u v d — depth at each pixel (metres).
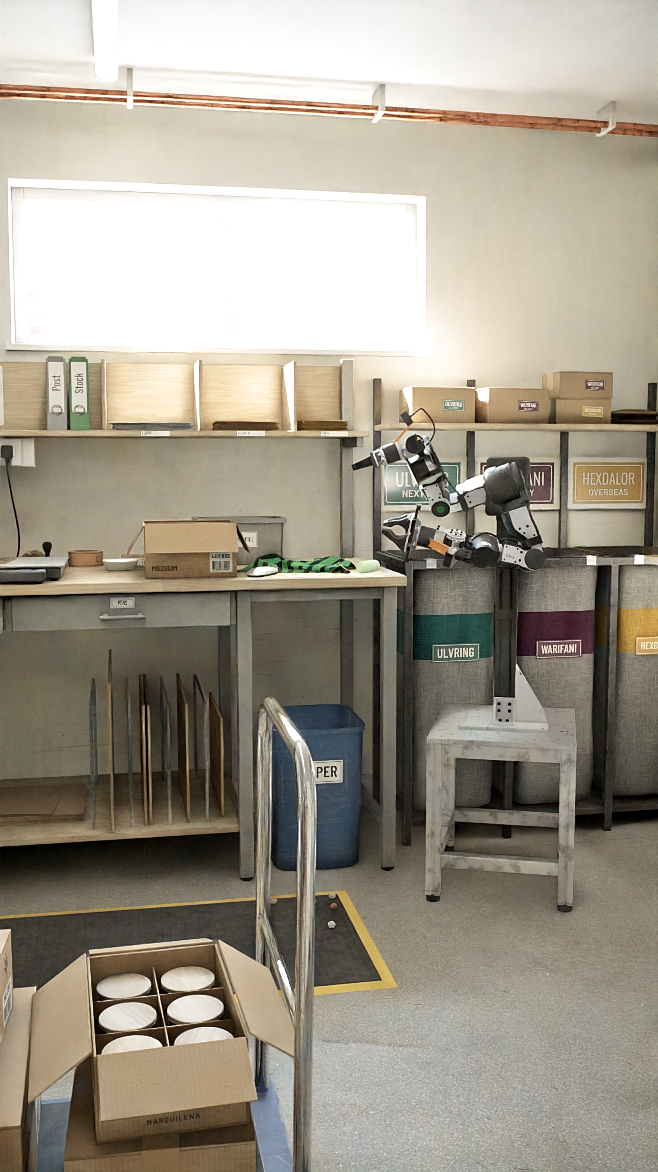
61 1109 1.758
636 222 3.899
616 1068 2.178
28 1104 1.494
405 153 3.715
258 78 3.396
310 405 3.705
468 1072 2.169
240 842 3.169
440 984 2.544
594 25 2.978
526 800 3.590
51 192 3.607
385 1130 1.977
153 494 3.670
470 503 3.257
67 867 3.297
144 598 3.034
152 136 3.551
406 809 3.469
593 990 2.509
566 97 3.572
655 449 4.001
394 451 3.163
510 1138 1.951
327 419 3.721
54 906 3.002
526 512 2.904
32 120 3.475
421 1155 1.903
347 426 3.706
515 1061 2.208
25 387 3.521
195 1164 1.411
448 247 3.777
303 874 1.367
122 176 3.546
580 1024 2.355
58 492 3.609
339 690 3.863
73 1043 1.445
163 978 1.673
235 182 3.617
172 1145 1.409
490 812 3.383
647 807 3.644
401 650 3.567
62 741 3.695
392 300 7.028
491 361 3.848
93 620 3.013
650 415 3.771
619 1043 2.274
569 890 2.943
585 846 3.469
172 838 3.558
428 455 3.202
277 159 3.635
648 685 3.628
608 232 3.883
